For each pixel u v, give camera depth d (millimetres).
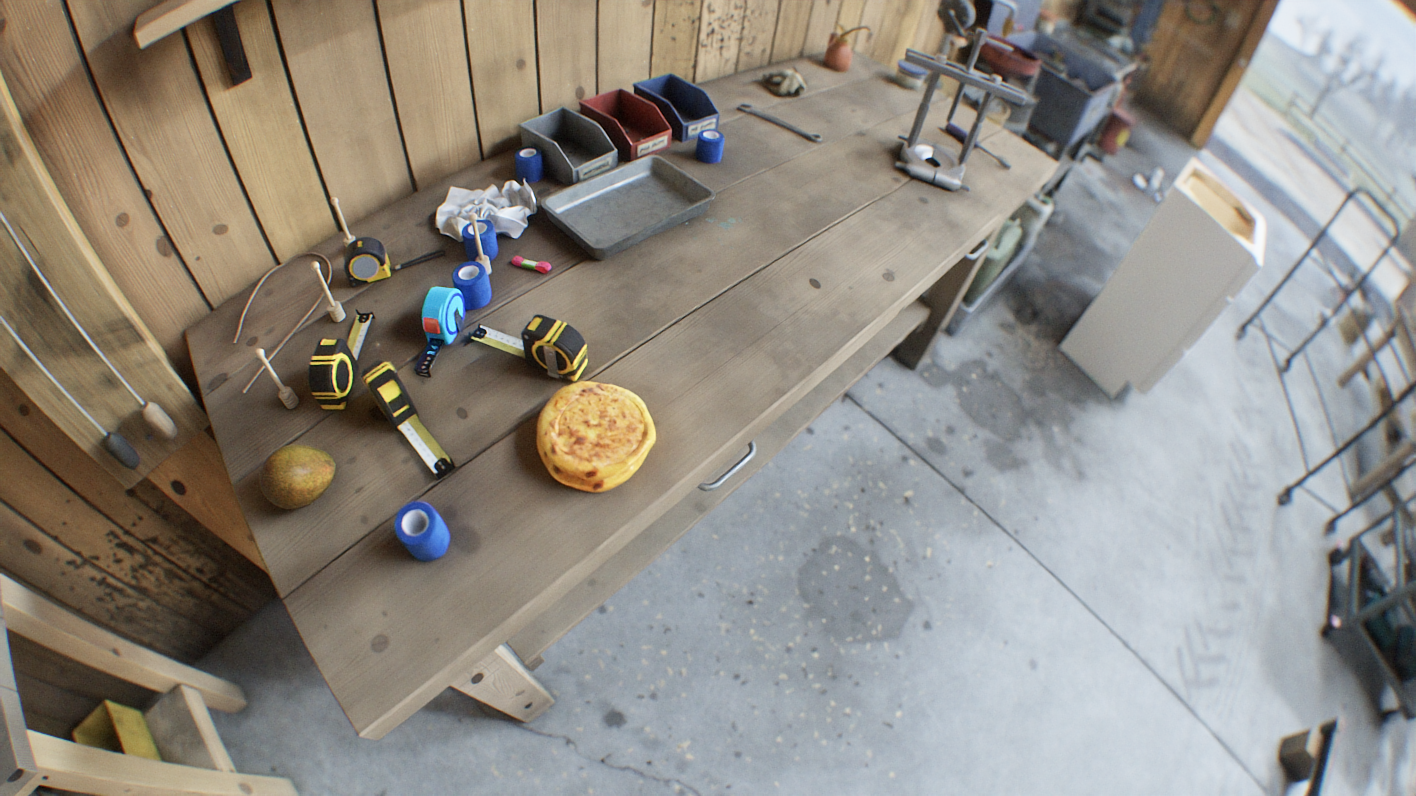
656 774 1197
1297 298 2992
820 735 1276
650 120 1048
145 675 777
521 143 1042
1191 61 3985
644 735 1247
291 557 557
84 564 726
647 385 736
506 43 853
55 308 411
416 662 518
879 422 1819
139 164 509
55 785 367
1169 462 1854
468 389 707
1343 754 1105
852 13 1446
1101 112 2184
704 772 1209
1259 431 2038
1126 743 1252
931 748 1263
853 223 977
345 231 801
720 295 840
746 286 854
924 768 1233
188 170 581
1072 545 1618
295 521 581
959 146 1231
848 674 1367
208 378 675
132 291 605
